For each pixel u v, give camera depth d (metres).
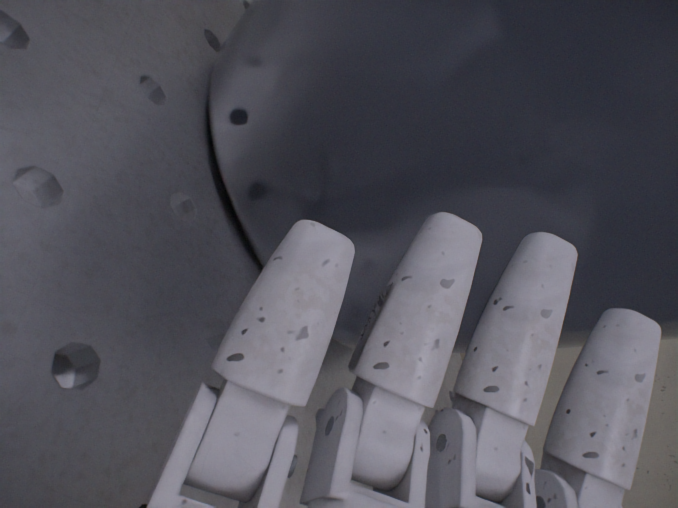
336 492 0.053
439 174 0.127
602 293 0.134
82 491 0.102
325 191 0.149
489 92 0.113
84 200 0.128
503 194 0.122
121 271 0.131
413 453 0.061
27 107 0.123
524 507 0.064
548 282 0.072
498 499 0.068
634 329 0.074
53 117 0.129
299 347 0.054
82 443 0.106
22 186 0.125
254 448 0.052
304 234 0.057
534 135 0.112
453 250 0.066
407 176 0.132
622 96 0.101
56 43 0.139
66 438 0.103
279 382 0.053
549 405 0.657
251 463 0.051
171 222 0.156
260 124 0.159
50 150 0.124
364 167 0.138
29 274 0.108
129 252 0.136
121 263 0.132
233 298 0.171
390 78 0.125
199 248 0.164
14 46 0.134
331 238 0.057
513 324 0.070
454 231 0.066
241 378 0.052
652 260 0.121
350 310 0.178
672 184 0.106
